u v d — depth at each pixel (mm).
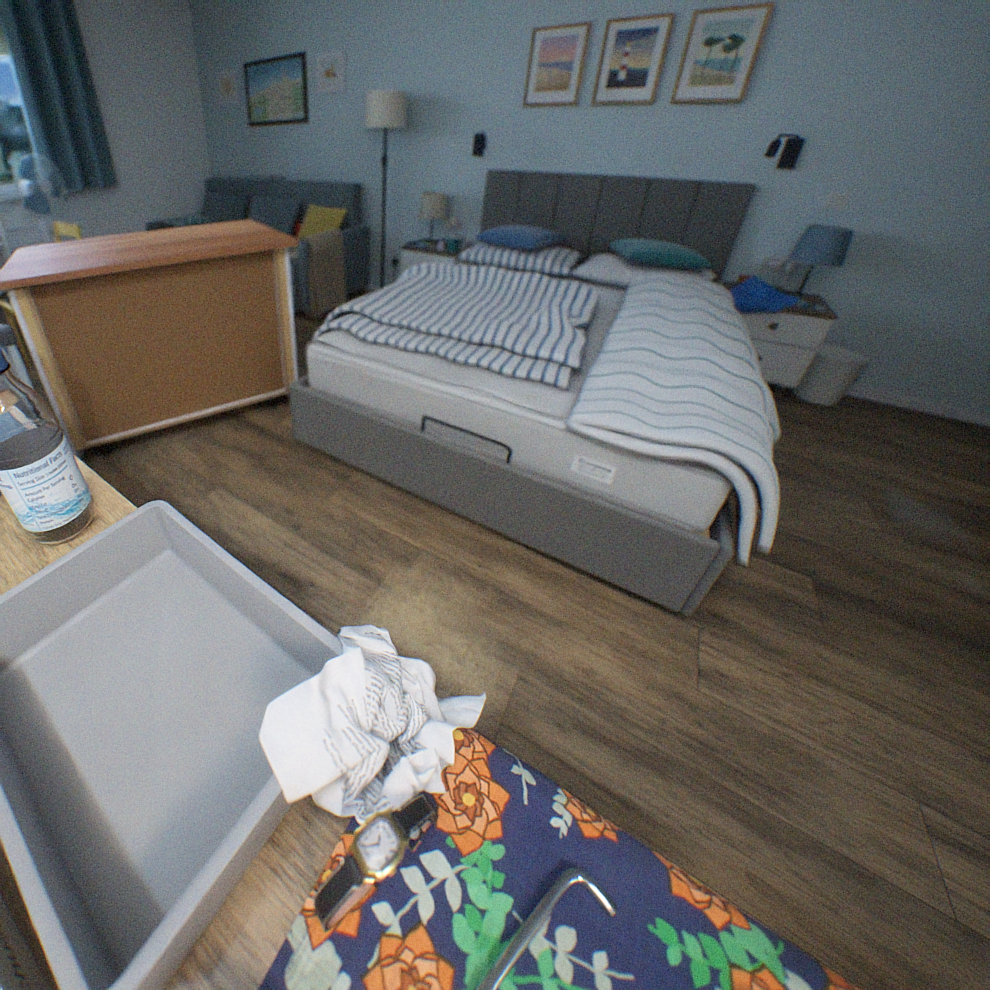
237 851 218
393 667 321
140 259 1537
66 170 3256
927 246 1833
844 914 673
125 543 430
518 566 1353
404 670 353
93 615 409
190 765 304
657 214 2387
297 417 1811
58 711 334
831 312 1897
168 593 432
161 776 297
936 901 676
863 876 711
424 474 1506
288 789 242
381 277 3506
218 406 2004
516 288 2003
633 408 1121
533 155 2694
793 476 1664
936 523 1420
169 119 3973
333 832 273
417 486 1551
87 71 3185
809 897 694
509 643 1137
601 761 894
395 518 1547
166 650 380
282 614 347
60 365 1597
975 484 1580
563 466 1230
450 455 1401
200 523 1535
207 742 317
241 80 3795
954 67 1594
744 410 1079
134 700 343
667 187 2309
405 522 1530
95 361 1654
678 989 208
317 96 3422
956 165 1691
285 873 255
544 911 232
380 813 238
